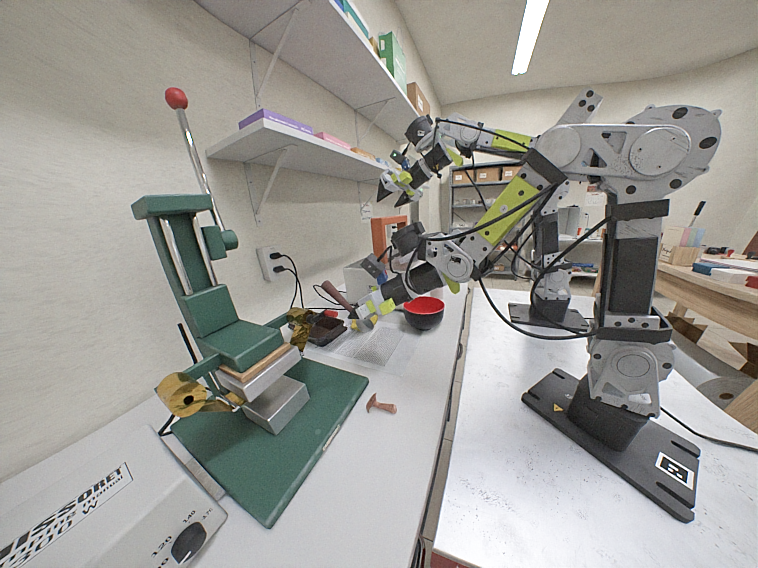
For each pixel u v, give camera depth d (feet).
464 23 5.091
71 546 0.401
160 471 0.538
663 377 0.609
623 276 0.616
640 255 0.570
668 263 3.227
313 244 2.890
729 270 2.296
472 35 5.563
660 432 0.747
